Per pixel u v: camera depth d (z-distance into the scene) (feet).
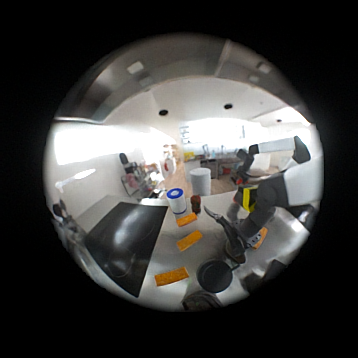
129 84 1.044
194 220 1.072
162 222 1.085
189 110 5.042
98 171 1.988
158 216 1.227
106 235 0.583
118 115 2.780
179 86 2.266
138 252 0.504
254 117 4.837
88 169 1.465
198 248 0.597
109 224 0.850
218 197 1.515
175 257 0.505
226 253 0.431
